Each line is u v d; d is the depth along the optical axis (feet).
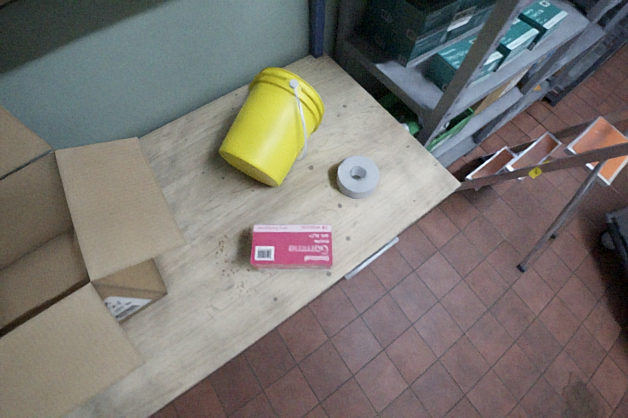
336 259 1.765
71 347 1.017
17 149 1.235
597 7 2.630
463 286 4.472
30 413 0.961
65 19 1.333
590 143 2.997
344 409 3.754
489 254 4.703
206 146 2.148
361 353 4.066
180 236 1.330
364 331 4.198
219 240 1.821
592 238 4.799
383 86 4.064
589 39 4.358
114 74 1.715
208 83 2.221
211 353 1.533
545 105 6.228
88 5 1.350
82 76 1.603
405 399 3.797
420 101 2.176
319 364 4.007
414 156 2.102
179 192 1.975
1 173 1.257
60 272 1.709
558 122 6.006
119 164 1.442
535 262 4.625
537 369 3.911
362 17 2.658
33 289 1.658
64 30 1.367
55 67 1.473
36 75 1.440
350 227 1.857
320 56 2.590
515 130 5.888
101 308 1.054
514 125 5.949
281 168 1.675
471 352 4.044
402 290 4.457
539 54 2.461
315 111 1.750
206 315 1.621
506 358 3.994
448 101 1.884
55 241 1.800
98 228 1.200
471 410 3.713
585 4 2.809
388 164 2.071
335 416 3.718
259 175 1.762
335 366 3.994
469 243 4.789
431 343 4.112
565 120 6.036
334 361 4.023
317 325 4.241
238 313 1.626
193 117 2.277
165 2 1.570
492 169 4.572
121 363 1.063
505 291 4.433
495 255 4.691
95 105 1.792
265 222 1.875
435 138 3.355
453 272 4.574
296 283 1.701
